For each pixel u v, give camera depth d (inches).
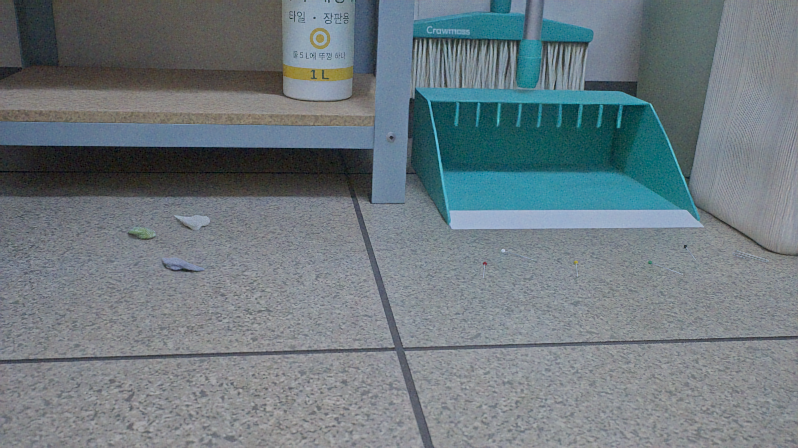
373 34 41.13
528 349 20.63
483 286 24.51
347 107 32.27
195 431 16.51
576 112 38.61
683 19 36.13
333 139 31.04
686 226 30.98
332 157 39.11
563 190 34.67
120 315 21.49
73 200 30.83
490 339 21.11
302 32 32.11
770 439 17.18
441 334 21.26
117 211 29.80
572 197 33.66
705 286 25.30
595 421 17.53
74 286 23.16
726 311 23.52
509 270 25.87
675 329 22.20
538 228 30.01
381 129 31.04
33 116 29.10
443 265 26.03
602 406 18.14
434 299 23.41
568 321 22.38
